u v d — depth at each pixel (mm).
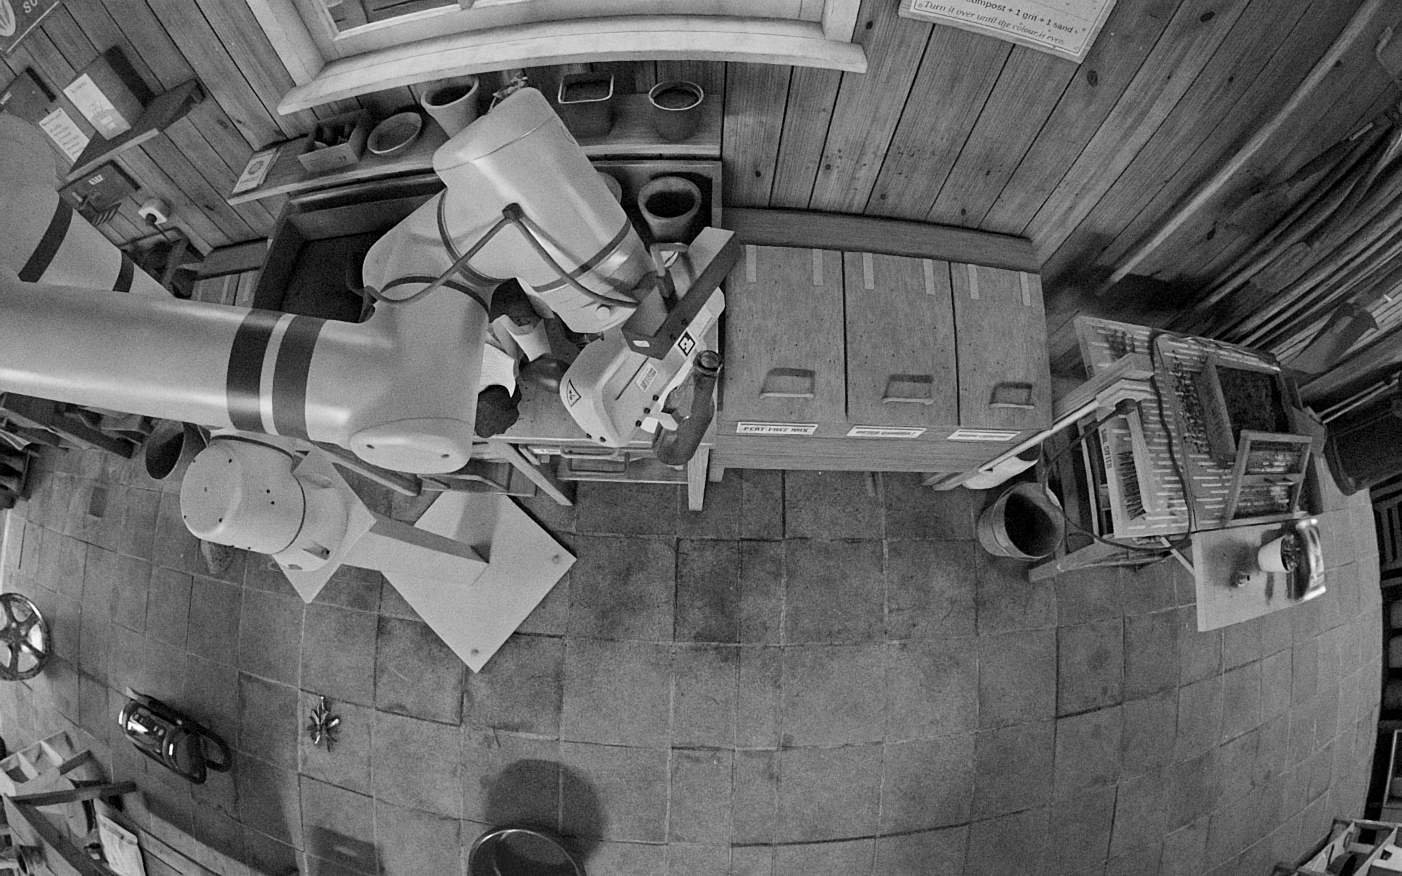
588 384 441
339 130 874
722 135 1031
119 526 1764
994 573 1737
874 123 946
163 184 938
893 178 1088
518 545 1772
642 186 1121
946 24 673
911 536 1788
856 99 894
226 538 647
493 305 1097
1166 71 636
